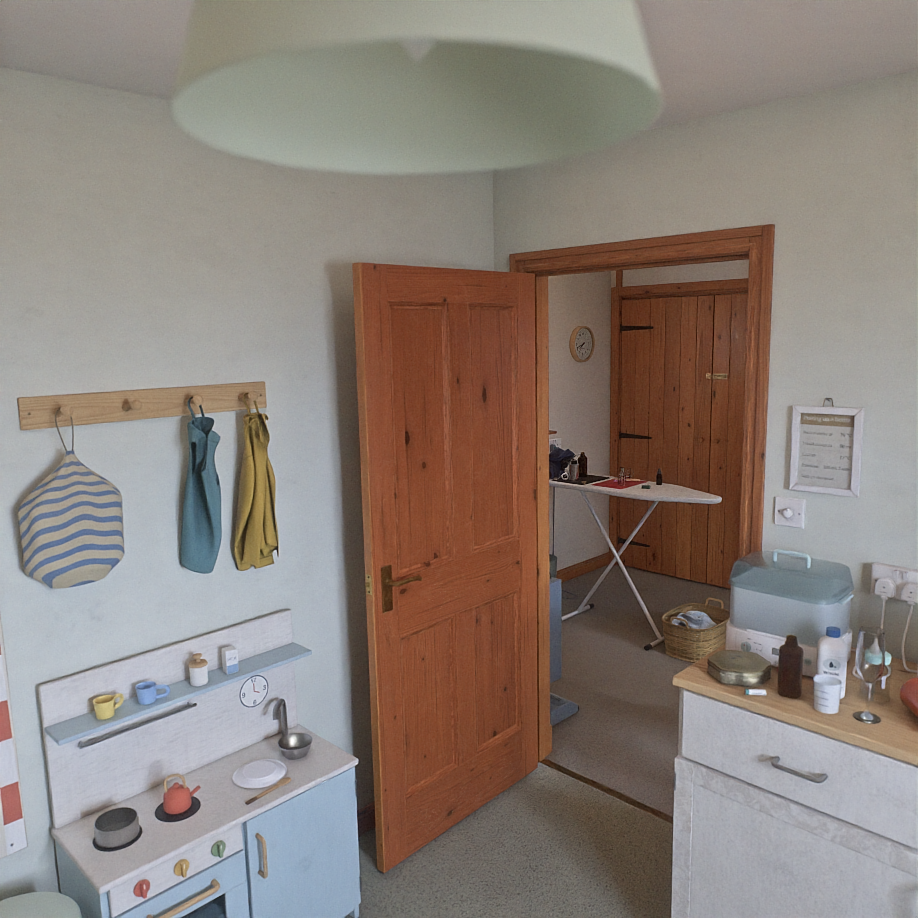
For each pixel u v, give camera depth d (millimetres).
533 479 2997
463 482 2703
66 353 1961
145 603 2168
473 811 2909
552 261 2821
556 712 3538
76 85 1919
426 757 2708
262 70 556
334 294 2519
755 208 2298
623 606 5063
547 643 3229
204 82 506
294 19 363
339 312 2539
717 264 5103
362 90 610
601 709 3694
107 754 2091
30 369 1906
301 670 2566
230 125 548
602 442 5790
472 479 2751
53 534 1882
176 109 468
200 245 2183
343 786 2294
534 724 3149
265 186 2308
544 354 3037
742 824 1980
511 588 2957
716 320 5148
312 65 585
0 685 1912
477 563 2797
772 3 1548
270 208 2327
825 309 2196
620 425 5777
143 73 1870
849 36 1734
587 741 3409
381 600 2467
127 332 2063
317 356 2495
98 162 1972
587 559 5795
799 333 2254
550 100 589
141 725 2117
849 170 2108
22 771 1980
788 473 2327
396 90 617
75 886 1950
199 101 506
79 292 1969
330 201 2475
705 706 2012
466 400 2677
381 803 2549
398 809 2610
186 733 2250
